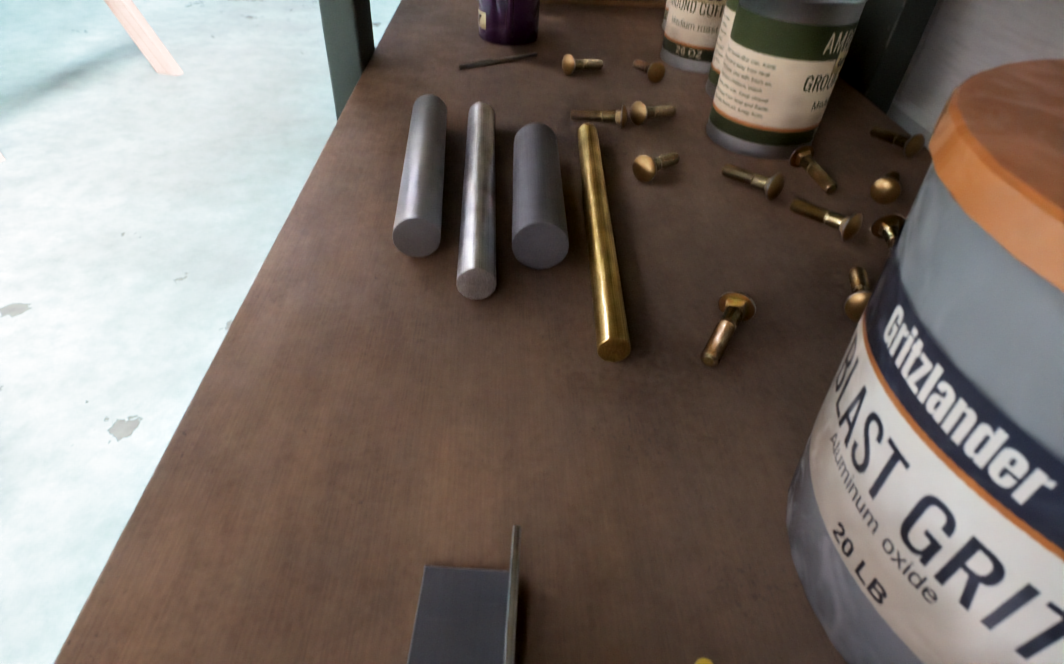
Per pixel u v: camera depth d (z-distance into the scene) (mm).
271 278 391
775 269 433
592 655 228
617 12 957
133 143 993
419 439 300
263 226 830
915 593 188
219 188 900
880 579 201
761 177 510
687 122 630
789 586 253
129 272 736
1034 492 145
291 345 345
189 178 917
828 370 356
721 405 329
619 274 417
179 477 276
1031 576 152
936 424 168
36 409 571
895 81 715
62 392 589
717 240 458
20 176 892
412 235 406
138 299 700
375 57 727
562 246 403
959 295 158
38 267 733
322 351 343
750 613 244
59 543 474
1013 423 146
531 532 265
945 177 162
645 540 266
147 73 1229
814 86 530
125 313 680
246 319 359
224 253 777
